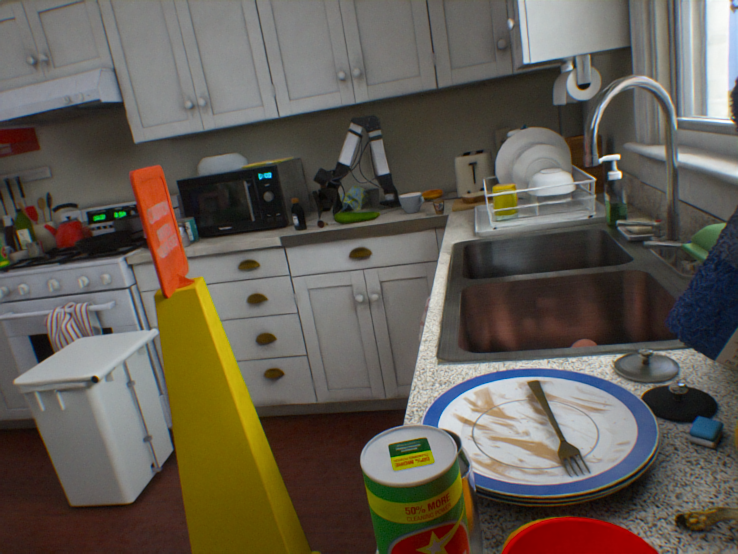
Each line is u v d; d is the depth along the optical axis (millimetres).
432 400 776
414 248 2220
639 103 1560
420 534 346
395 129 2680
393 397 2438
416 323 2323
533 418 652
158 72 2492
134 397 2249
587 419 632
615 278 1175
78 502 2185
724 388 684
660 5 1385
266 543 1245
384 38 2276
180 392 1169
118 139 2961
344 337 2405
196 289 1144
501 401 700
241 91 2449
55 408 2051
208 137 2866
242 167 2531
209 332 1159
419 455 365
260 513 1232
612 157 1456
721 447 580
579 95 1653
